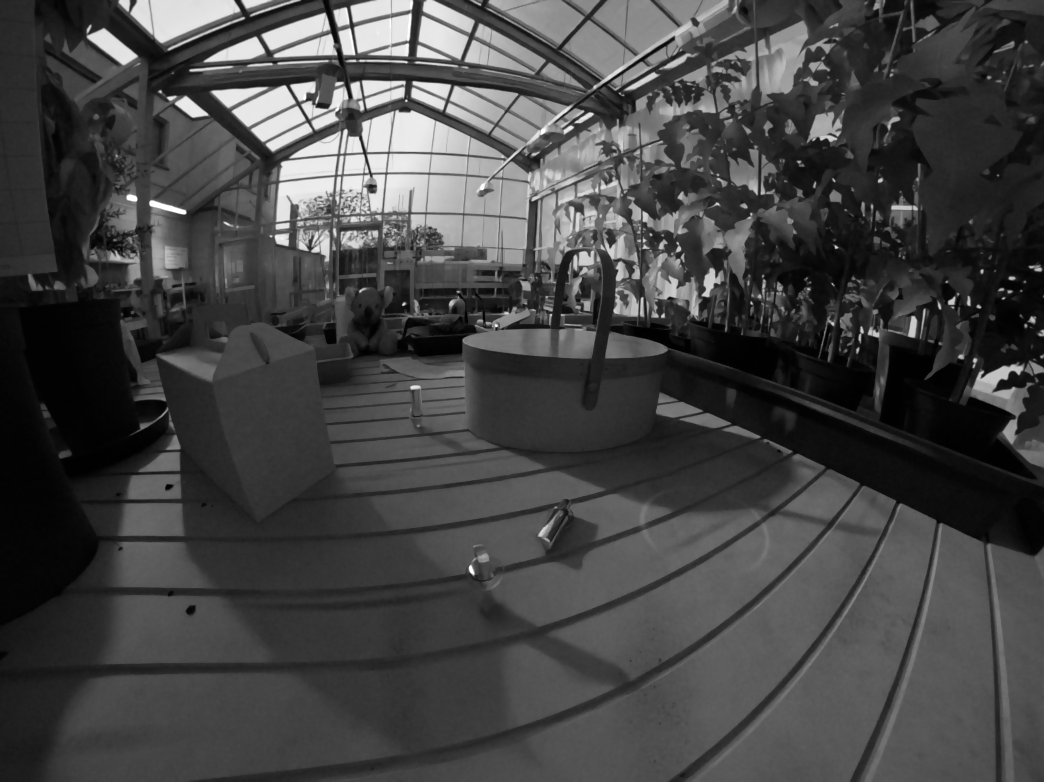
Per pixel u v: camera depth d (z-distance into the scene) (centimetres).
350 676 12.4
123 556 12.5
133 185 230.5
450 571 22.7
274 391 24.6
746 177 215.8
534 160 640.0
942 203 10.6
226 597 14.3
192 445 25.7
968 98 7.3
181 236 361.8
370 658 14.0
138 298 273.0
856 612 14.5
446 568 22.9
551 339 48.6
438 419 49.7
